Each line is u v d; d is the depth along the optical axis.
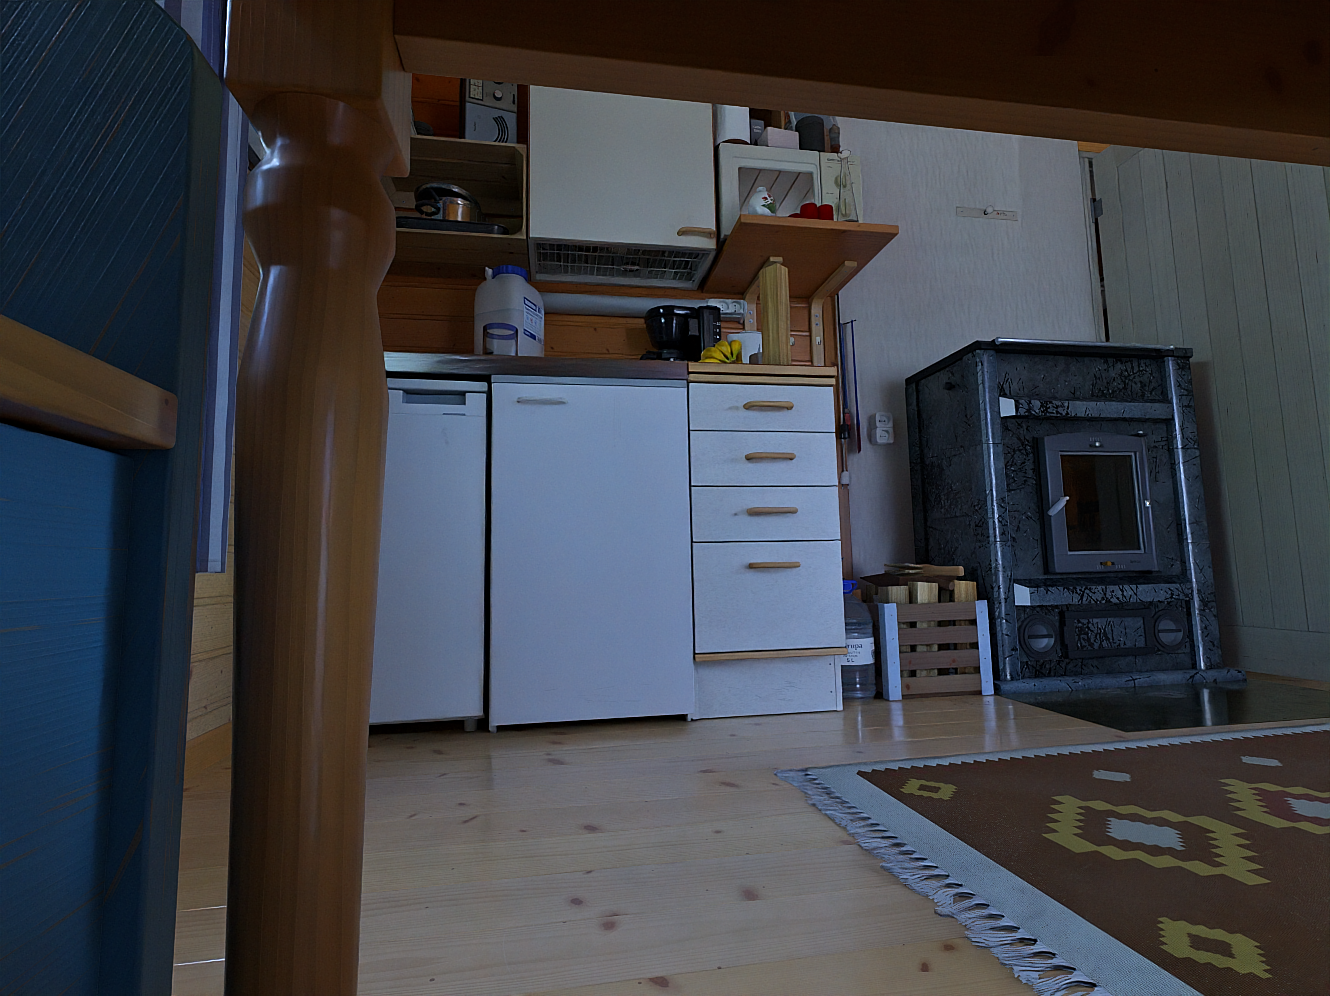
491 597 1.579
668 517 1.653
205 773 1.294
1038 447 2.046
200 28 1.099
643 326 2.325
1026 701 1.781
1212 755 1.256
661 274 2.347
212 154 0.287
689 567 1.648
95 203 0.261
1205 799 1.031
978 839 0.901
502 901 0.770
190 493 0.269
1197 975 0.599
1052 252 2.654
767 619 1.668
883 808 1.022
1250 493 2.122
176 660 0.259
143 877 0.239
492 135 2.041
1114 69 0.339
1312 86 0.361
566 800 1.101
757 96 0.317
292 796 0.230
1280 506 2.037
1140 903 0.726
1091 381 2.122
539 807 1.071
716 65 0.301
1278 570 2.042
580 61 0.293
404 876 0.838
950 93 0.321
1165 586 2.025
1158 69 0.344
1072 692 1.887
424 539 1.552
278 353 0.242
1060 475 2.014
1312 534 1.955
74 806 0.221
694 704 1.657
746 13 0.306
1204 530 2.102
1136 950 0.639
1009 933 0.682
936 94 0.319
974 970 0.621
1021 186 2.665
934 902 0.747
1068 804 1.022
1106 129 0.347
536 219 1.970
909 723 1.575
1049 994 0.578
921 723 1.572
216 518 1.102
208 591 1.369
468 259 2.091
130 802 0.241
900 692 1.837
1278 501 2.043
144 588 0.249
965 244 2.588
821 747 1.385
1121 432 2.120
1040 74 0.331
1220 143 0.361
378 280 0.276
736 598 1.660
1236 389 2.164
